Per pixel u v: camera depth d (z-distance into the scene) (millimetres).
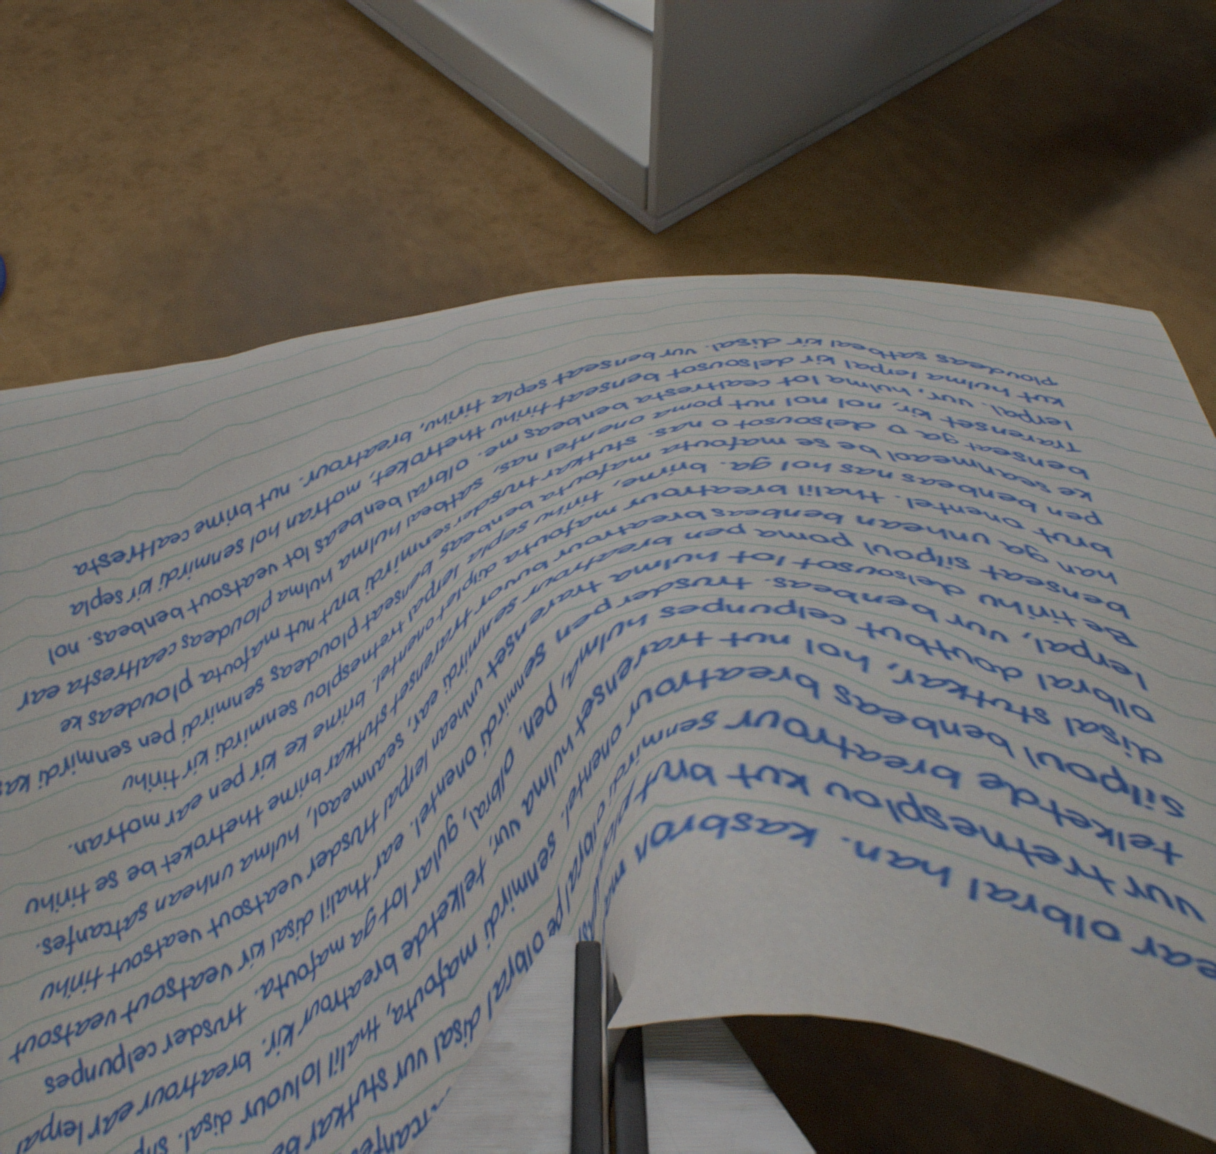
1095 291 304
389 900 161
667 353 205
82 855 203
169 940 188
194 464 231
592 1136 85
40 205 320
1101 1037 89
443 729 163
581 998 99
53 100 348
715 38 290
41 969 195
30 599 228
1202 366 289
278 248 311
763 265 309
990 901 98
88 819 206
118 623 222
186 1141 167
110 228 315
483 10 369
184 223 316
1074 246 314
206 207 320
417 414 218
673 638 127
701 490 163
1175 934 101
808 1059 196
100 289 302
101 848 202
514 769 145
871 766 110
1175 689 133
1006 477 169
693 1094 87
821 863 98
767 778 107
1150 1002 94
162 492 230
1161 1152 189
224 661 210
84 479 235
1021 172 331
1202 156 336
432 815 159
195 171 329
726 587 136
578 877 125
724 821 102
